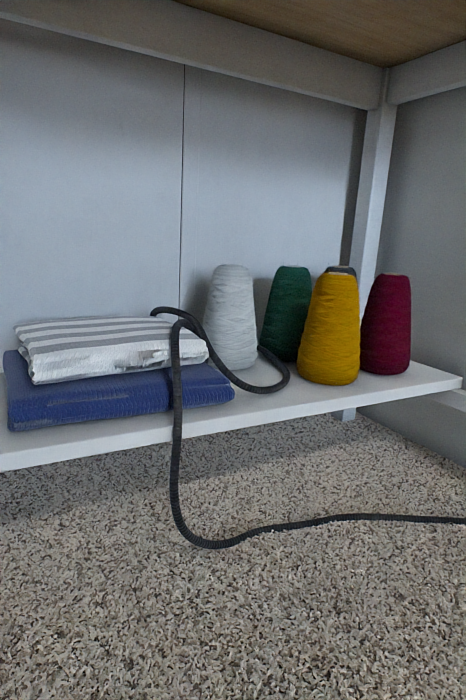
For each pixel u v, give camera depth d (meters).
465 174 0.780
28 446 0.446
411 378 0.745
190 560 0.560
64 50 0.637
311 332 0.676
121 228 0.737
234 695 0.400
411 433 0.924
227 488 0.712
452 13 0.618
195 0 0.623
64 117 0.658
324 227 0.936
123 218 0.735
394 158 0.911
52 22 0.566
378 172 0.869
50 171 0.667
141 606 0.484
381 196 0.888
